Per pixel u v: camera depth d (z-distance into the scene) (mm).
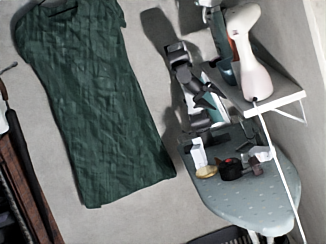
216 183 2424
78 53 2988
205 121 2718
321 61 1710
